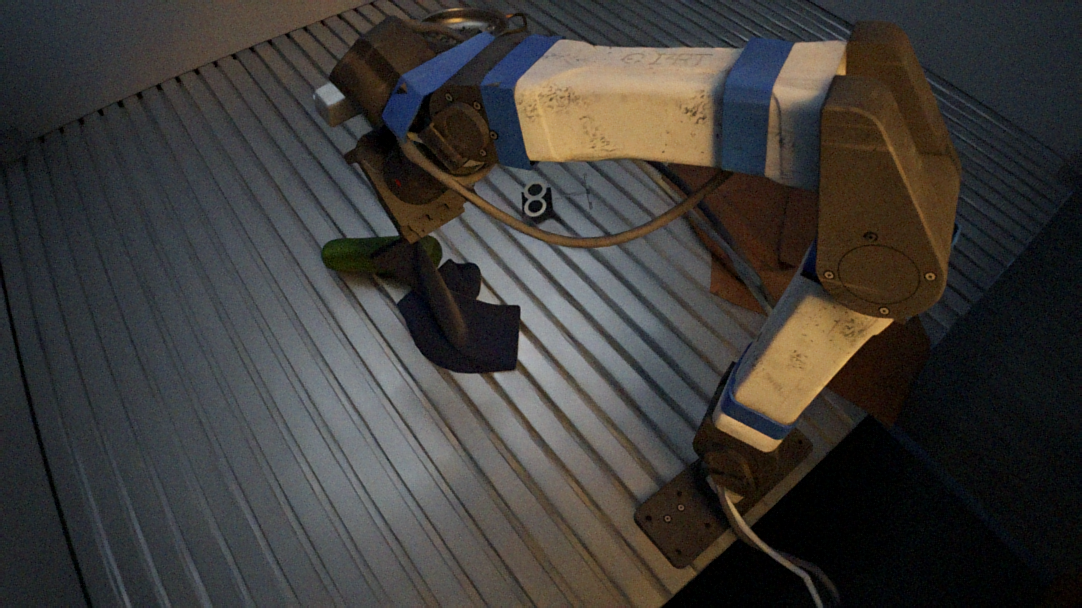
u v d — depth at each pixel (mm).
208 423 668
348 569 571
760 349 425
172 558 569
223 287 764
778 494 618
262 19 1066
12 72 855
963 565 1283
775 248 799
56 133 949
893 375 698
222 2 1001
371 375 704
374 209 844
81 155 914
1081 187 2047
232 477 632
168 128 950
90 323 728
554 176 886
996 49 964
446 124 396
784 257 775
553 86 349
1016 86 966
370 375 708
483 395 682
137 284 765
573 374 699
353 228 824
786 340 400
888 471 1421
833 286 321
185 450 636
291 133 958
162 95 1023
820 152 271
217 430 650
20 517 510
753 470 516
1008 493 1380
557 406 676
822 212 293
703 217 814
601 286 772
